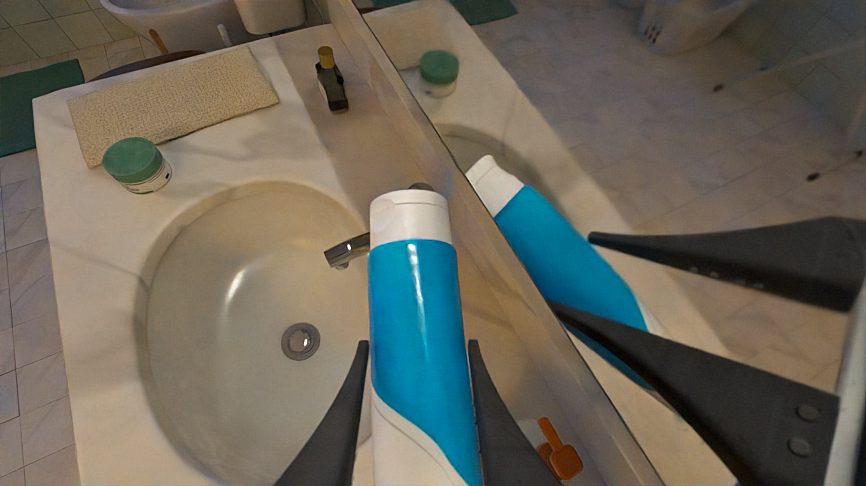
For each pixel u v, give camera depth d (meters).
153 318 0.573
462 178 0.540
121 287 0.535
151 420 0.470
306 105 0.696
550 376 0.494
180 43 1.576
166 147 0.638
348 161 0.650
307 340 0.685
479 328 0.543
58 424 1.199
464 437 0.146
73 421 0.462
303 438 0.625
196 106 0.666
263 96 0.685
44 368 1.263
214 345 0.673
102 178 0.605
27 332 1.307
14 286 1.369
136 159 0.566
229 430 0.606
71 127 0.643
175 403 0.543
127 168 0.559
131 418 0.468
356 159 0.653
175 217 0.589
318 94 0.710
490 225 0.511
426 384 0.148
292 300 0.727
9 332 1.303
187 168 0.623
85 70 1.816
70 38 1.818
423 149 0.592
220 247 0.695
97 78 1.205
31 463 1.153
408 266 0.159
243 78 0.700
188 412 0.558
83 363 0.490
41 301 1.353
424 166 0.619
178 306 0.634
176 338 0.613
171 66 0.715
